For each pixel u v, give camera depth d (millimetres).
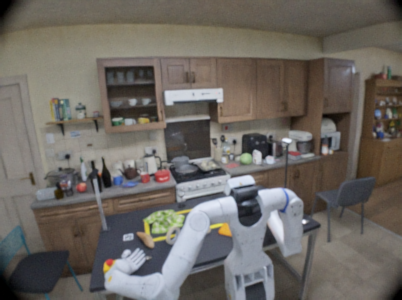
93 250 1953
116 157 2396
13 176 2074
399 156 3588
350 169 3823
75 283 1904
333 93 2526
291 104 2658
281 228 1134
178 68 2117
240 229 866
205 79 2230
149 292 646
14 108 1947
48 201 1741
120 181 2072
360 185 2110
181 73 2139
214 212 834
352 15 1998
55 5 1476
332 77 2471
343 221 2700
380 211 2811
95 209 1835
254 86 2433
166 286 654
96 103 2216
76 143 2224
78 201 1794
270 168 2406
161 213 1672
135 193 1952
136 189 1951
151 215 1644
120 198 1934
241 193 880
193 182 2116
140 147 2463
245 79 2379
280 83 2540
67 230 1830
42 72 1974
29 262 1525
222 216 840
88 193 1895
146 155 2265
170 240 1318
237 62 2305
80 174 2301
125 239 1405
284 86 2567
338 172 2853
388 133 3763
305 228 1419
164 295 642
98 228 1922
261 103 2519
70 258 1885
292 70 2560
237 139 2865
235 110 2418
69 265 1732
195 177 2152
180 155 2443
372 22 2143
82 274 2020
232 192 893
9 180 2055
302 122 2874
